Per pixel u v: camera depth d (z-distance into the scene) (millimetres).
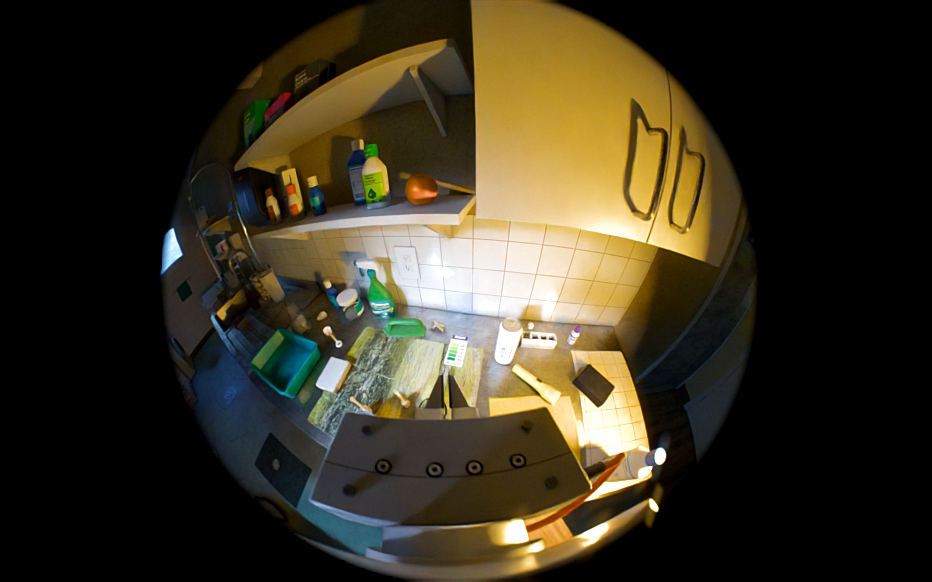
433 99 263
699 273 370
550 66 110
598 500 460
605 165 170
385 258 665
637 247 426
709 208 119
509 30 85
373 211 364
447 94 309
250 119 206
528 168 203
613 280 516
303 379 454
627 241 428
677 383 878
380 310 693
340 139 416
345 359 554
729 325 419
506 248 546
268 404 943
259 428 725
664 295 483
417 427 80
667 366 832
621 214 200
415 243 601
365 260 587
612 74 86
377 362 555
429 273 664
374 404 436
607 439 300
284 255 808
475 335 652
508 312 699
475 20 79
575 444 315
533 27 73
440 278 668
